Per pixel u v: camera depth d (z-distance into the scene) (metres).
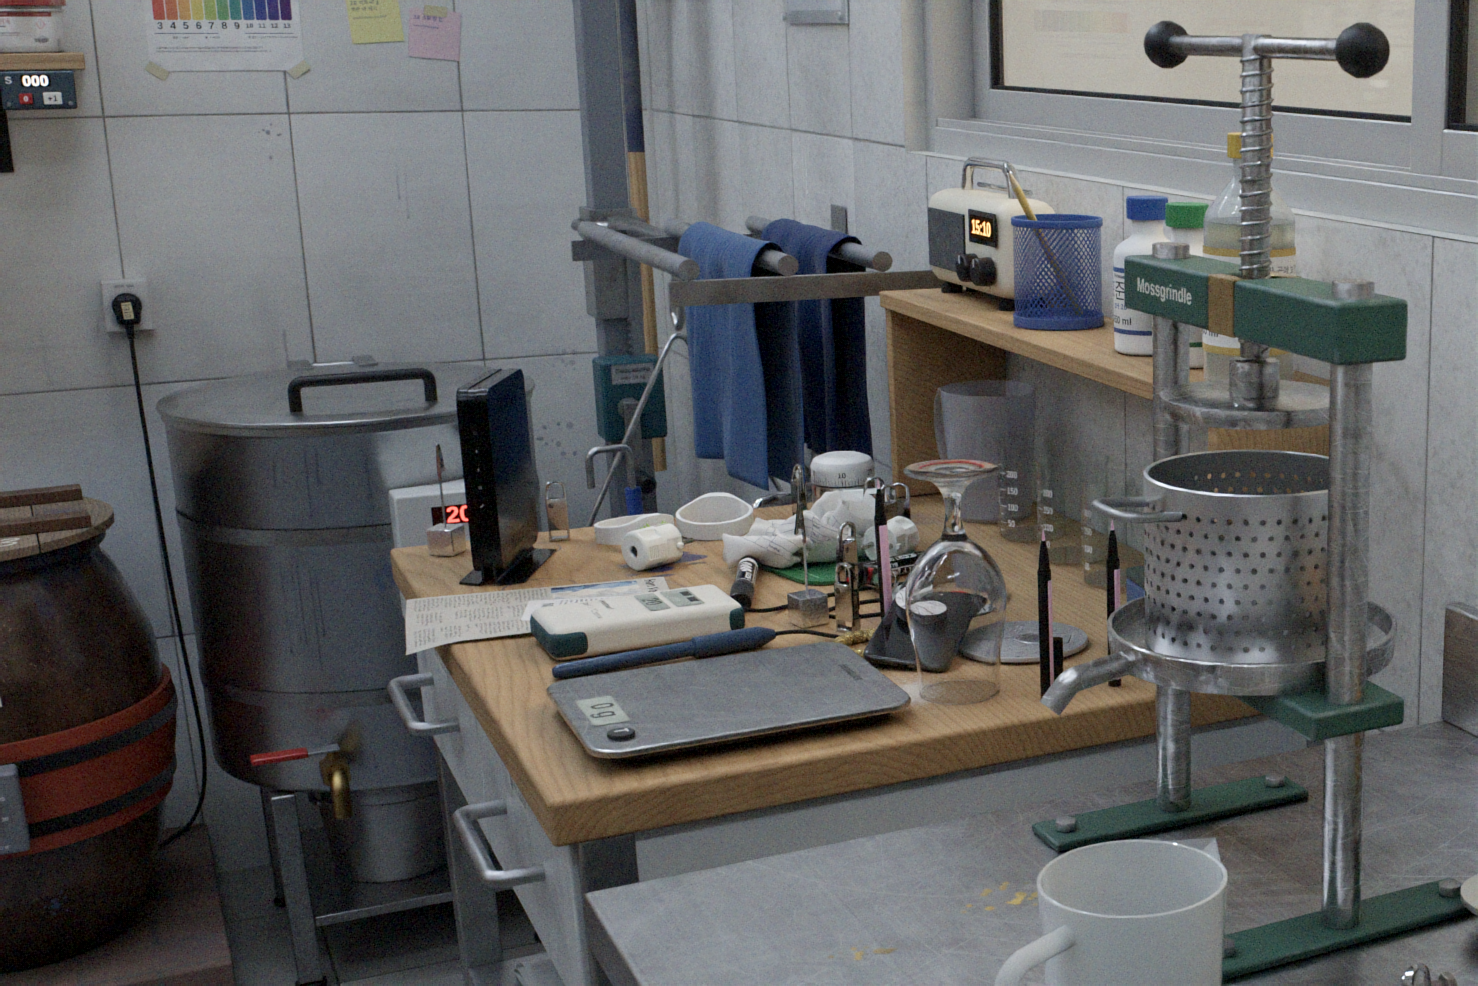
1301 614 1.070
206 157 2.823
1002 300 1.861
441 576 1.691
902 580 1.724
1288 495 1.048
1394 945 1.076
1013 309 1.857
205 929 2.675
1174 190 1.746
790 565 1.728
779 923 1.076
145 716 2.562
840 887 1.125
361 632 2.580
